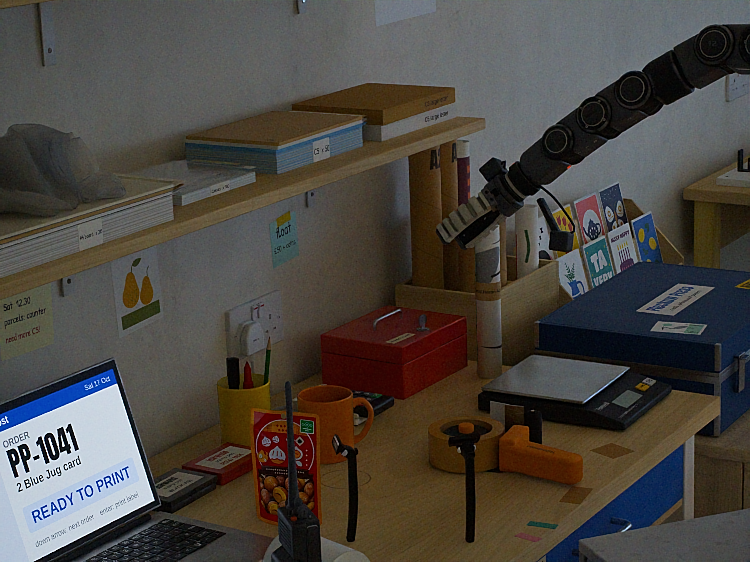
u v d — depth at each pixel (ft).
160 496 8.131
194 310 9.105
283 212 9.690
